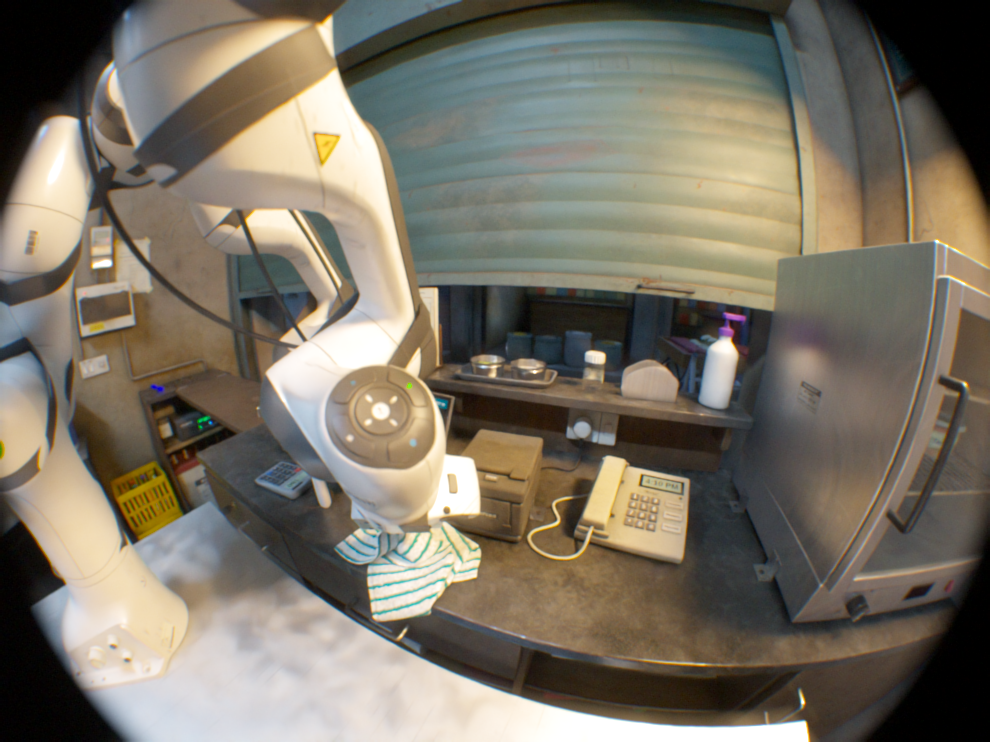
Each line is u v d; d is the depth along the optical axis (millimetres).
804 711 207
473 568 447
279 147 96
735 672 236
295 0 50
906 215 317
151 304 1121
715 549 448
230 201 104
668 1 482
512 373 743
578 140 734
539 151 780
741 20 419
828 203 543
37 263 81
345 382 181
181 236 1208
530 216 840
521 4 592
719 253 682
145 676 123
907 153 240
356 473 166
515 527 497
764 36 408
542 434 839
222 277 1542
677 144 641
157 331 1182
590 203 776
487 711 218
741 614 308
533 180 807
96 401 846
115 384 955
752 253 645
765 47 423
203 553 350
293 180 115
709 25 472
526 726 201
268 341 232
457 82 800
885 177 353
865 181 440
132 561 184
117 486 935
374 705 211
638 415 616
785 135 506
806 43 359
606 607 373
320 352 229
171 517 1093
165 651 167
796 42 377
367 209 172
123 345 979
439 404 694
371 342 251
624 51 604
